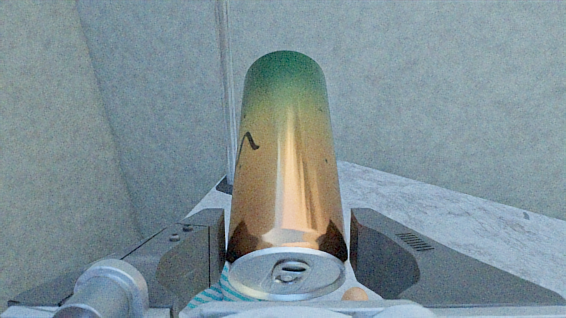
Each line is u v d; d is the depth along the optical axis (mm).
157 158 1371
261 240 152
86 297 75
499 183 899
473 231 768
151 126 1288
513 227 781
